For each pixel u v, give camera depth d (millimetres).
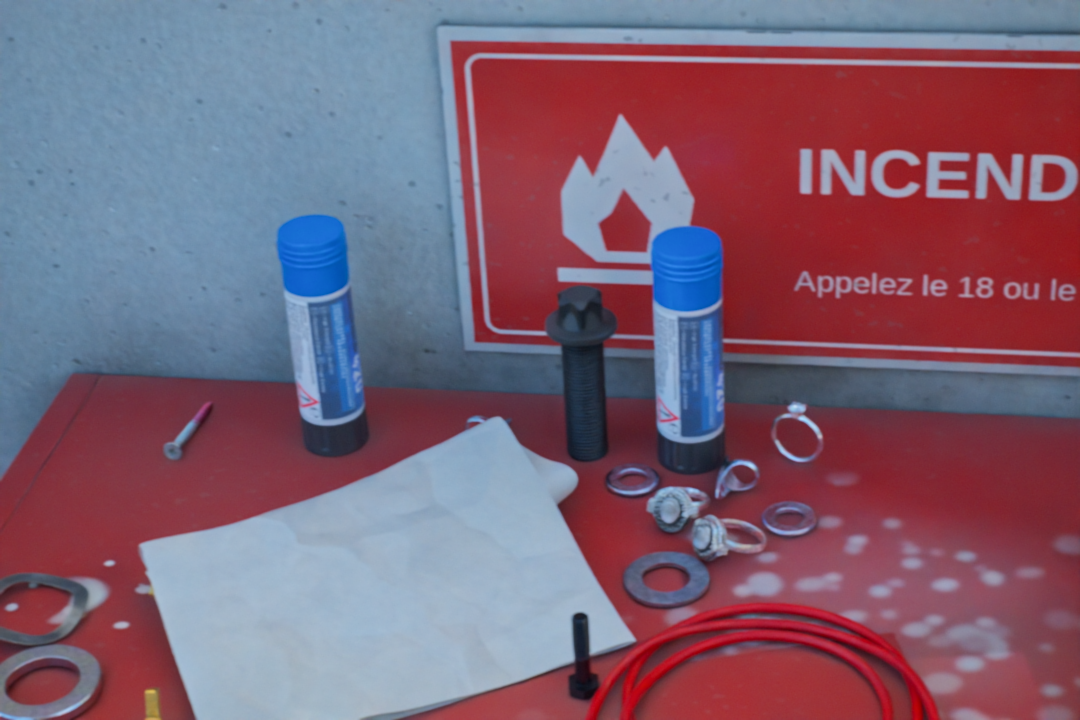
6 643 751
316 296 804
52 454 853
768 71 779
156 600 759
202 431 861
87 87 836
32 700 724
